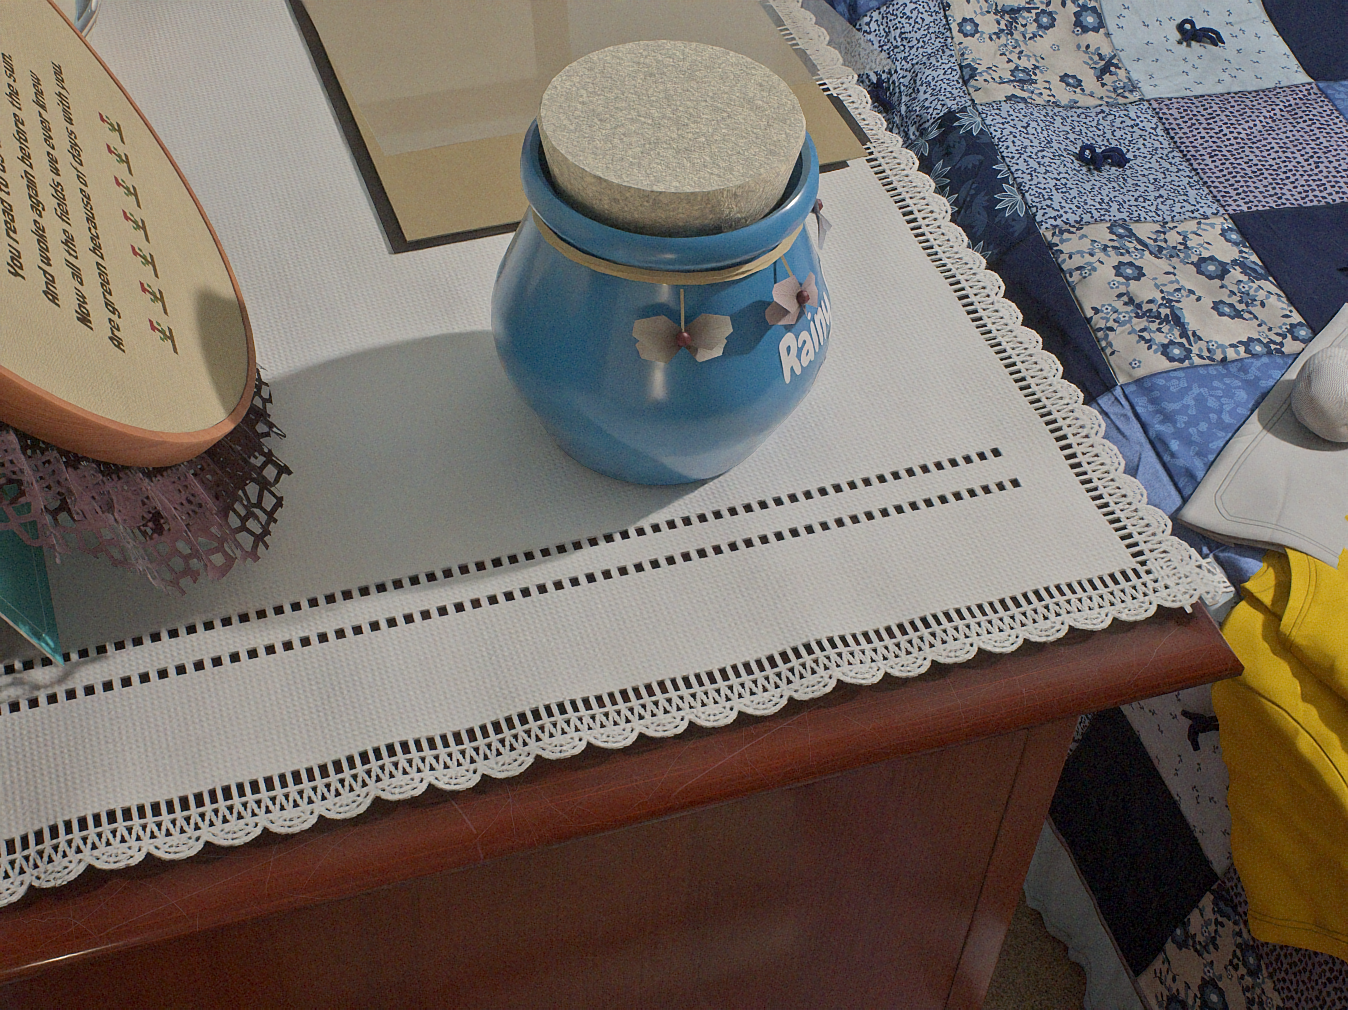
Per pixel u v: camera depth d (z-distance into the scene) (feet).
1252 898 4.676
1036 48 6.330
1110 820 5.424
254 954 1.889
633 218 1.816
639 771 1.827
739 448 2.008
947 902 2.295
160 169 2.095
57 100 1.956
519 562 1.988
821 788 2.013
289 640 1.904
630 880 2.021
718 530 2.035
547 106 1.870
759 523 2.046
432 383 2.174
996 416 2.179
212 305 1.977
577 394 1.928
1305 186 5.911
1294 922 4.561
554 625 1.930
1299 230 5.771
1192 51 6.420
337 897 1.747
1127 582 2.018
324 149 2.475
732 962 2.227
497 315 2.001
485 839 1.777
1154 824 5.212
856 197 2.456
